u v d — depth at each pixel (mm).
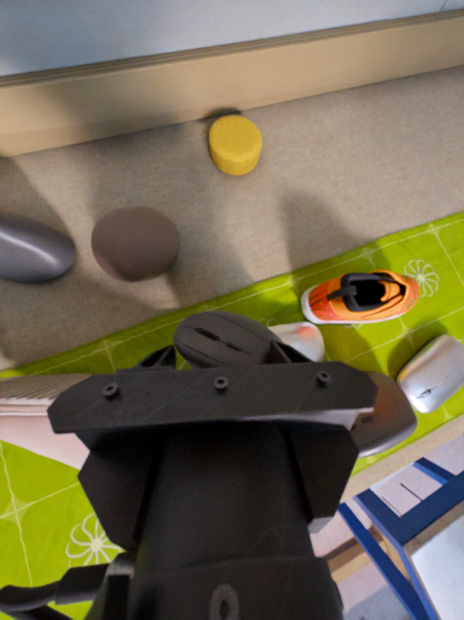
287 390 66
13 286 219
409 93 329
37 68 198
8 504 187
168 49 218
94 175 249
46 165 245
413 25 267
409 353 253
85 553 187
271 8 218
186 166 265
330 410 60
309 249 264
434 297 271
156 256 195
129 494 67
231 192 265
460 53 330
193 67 225
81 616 180
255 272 251
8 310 214
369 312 189
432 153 313
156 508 59
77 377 196
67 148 251
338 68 282
